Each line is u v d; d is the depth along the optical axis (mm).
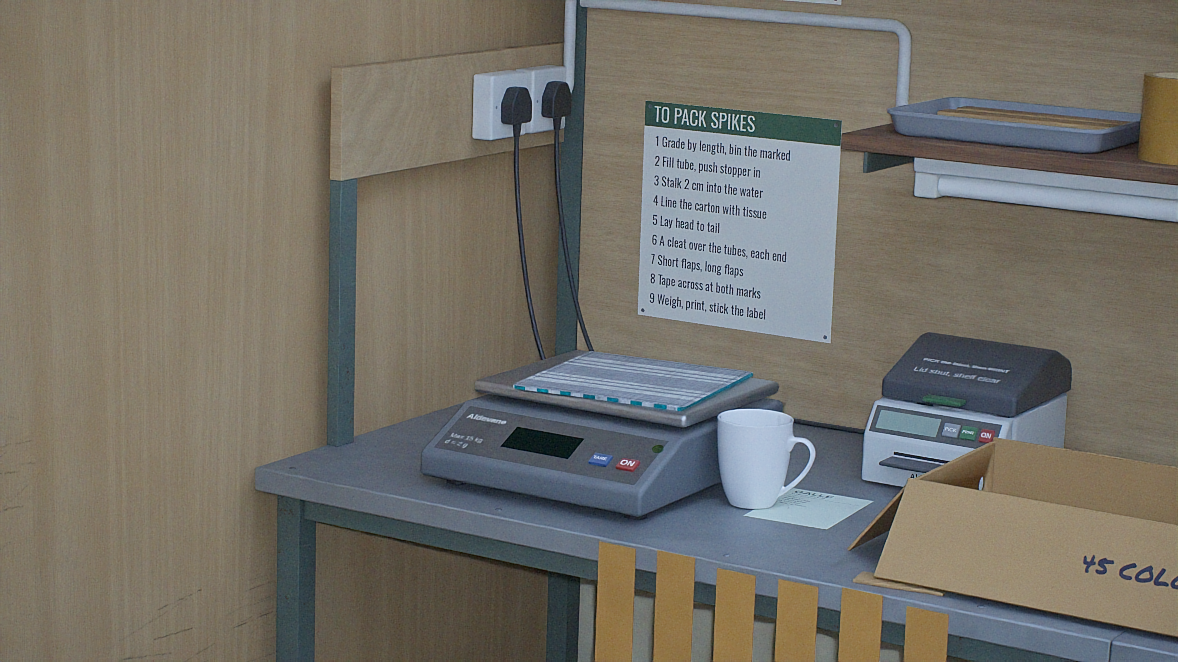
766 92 3478
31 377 2855
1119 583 2673
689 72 3536
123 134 2930
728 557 2868
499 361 3664
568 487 3012
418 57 3356
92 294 2921
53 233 2854
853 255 3448
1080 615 2671
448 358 3553
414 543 3542
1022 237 3318
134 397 3006
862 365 3466
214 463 3148
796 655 2818
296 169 3209
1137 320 3254
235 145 3102
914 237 3397
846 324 3469
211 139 3062
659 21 3548
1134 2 3193
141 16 2929
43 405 2877
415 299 3466
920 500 2815
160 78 2971
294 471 3169
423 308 3485
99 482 2974
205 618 3173
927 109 3219
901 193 3397
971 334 3376
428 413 3487
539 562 3023
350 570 3421
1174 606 2636
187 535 3122
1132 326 3259
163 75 2975
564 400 3123
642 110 3584
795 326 3509
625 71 3588
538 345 3494
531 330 3726
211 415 3131
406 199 3418
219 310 3117
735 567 2843
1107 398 3291
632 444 3040
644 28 3562
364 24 3288
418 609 3572
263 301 3187
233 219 3117
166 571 3098
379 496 3088
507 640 3783
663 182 3583
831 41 3416
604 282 3660
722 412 3088
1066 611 2679
